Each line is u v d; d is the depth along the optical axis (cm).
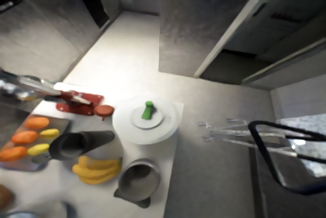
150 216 33.2
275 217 85.9
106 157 38.7
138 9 219.7
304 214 70.6
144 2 203.7
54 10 108.2
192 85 157.8
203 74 169.1
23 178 34.1
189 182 106.2
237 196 105.2
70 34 130.3
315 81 117.5
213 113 141.5
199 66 133.4
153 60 171.4
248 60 194.3
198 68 138.0
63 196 33.2
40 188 33.5
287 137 40.2
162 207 34.4
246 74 178.5
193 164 113.4
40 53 108.1
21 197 32.2
